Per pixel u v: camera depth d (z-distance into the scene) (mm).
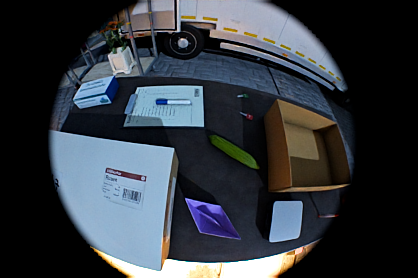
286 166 296
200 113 460
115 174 224
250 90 553
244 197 349
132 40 905
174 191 315
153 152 255
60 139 236
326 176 388
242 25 1230
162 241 183
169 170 242
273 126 398
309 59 1375
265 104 523
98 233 162
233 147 379
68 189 186
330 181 378
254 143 431
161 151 257
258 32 1273
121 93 488
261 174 383
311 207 334
